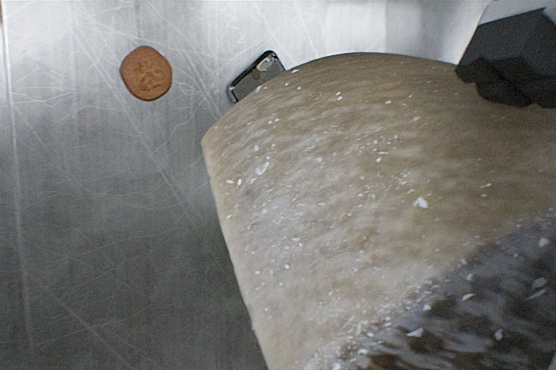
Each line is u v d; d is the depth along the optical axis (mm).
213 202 380
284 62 406
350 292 65
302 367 64
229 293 404
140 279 348
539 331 71
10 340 341
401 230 68
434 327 64
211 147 147
